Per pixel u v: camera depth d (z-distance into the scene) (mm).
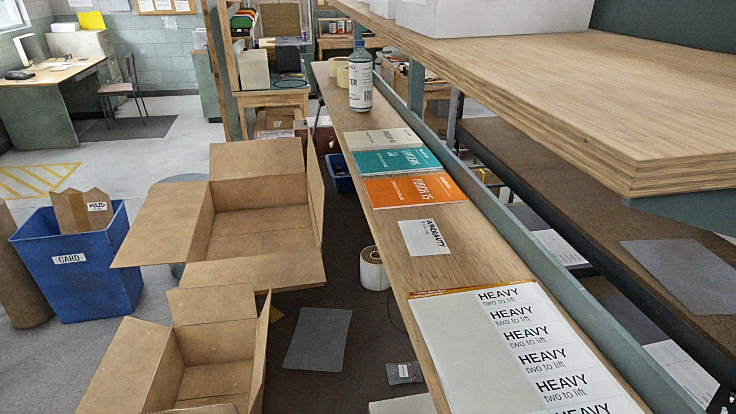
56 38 5977
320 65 2323
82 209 2557
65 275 2379
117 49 6612
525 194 1181
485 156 1404
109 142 5197
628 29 492
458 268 752
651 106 249
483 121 1623
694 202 224
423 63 451
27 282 2433
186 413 792
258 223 1823
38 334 2484
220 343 1146
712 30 398
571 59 374
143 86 6924
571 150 225
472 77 335
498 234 847
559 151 235
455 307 664
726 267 829
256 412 986
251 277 1233
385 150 1207
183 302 1079
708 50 401
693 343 713
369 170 1089
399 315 1343
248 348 1168
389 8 663
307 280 1208
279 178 1888
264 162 1910
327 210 1928
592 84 296
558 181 1166
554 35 501
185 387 1114
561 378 550
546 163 1273
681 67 339
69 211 2546
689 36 421
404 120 1485
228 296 1089
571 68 342
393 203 948
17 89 4671
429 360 577
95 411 850
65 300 2461
